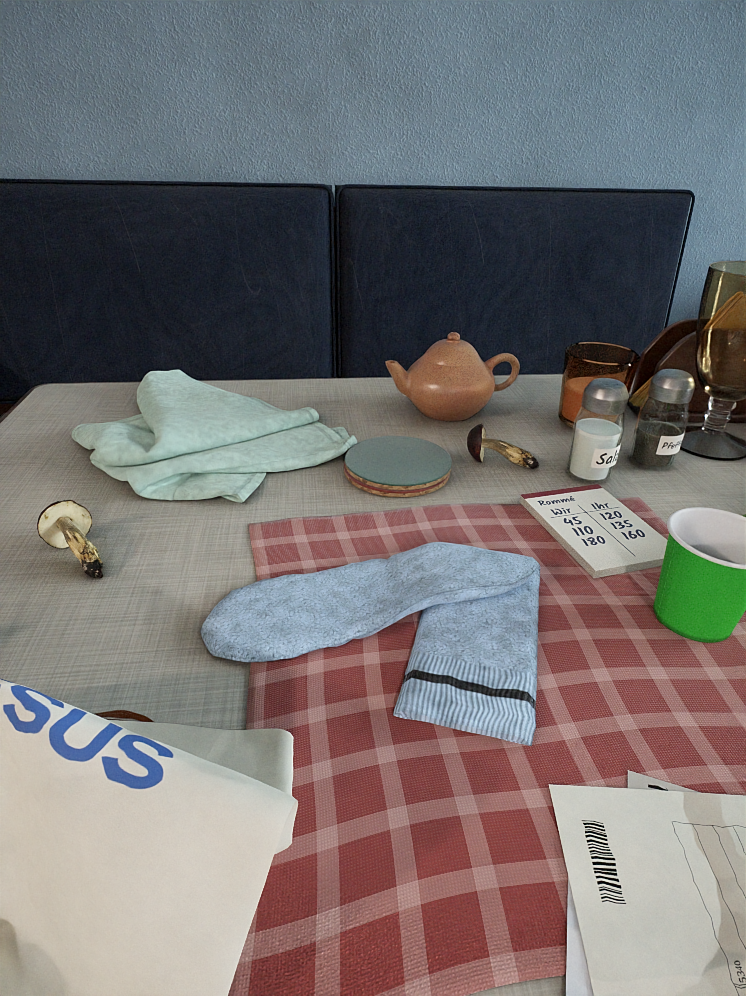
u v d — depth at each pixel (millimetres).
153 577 408
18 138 1219
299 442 574
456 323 1371
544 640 364
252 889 198
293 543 444
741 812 272
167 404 610
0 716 222
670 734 309
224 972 198
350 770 287
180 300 1285
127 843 200
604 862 252
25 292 1245
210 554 431
